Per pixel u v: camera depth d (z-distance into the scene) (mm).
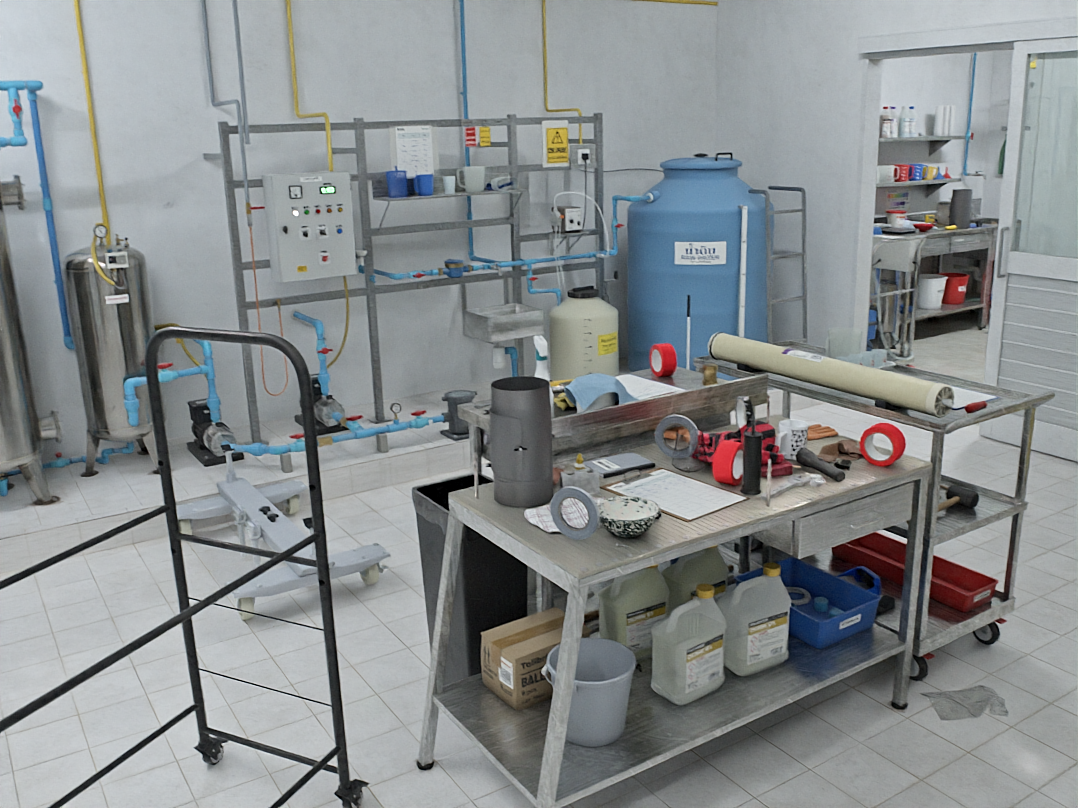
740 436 2792
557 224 5647
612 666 2536
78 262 4375
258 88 5086
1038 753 2676
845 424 5664
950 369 6832
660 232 5761
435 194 5233
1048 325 4935
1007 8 4862
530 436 2423
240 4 4944
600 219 5949
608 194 6426
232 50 4974
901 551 3504
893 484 2630
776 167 6374
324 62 5241
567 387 2897
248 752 2794
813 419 5776
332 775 2686
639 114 6419
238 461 4846
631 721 2521
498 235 6051
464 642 2829
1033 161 4888
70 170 4693
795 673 2716
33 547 4043
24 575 2122
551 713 2182
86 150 4711
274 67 5106
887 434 2654
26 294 4708
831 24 5801
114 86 4715
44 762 2759
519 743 2443
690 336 5847
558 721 2166
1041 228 4920
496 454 2460
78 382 4926
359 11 5280
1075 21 4524
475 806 2548
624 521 2215
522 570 2857
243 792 2621
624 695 2404
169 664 3275
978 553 3937
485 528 2439
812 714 2902
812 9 5900
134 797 2606
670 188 5838
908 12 5347
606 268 6548
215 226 5125
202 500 4337
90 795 2615
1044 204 4884
